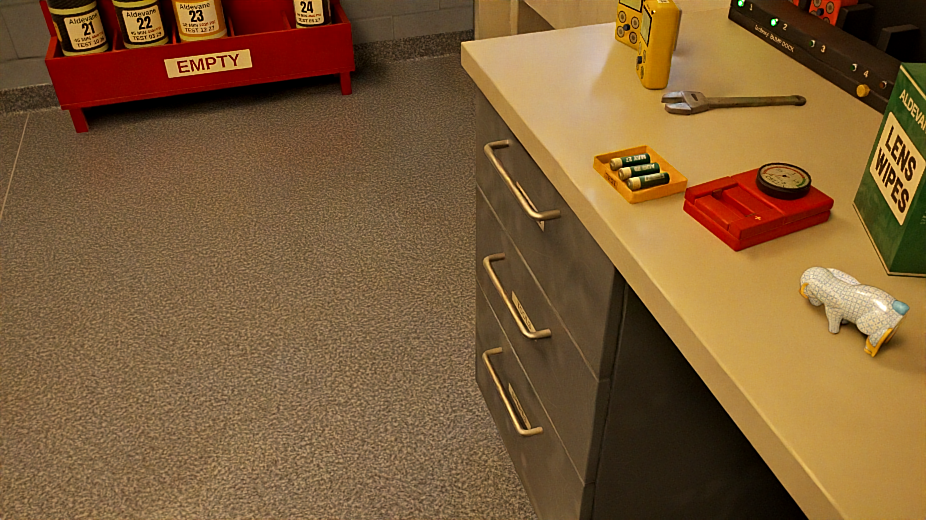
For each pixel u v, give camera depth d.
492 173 1.307
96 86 2.807
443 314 2.075
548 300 1.163
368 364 1.931
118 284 2.189
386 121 2.942
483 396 1.680
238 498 1.627
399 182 2.599
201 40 2.831
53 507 1.614
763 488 1.326
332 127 2.909
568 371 1.132
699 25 1.322
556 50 1.245
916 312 0.743
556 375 1.187
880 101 1.056
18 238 2.369
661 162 0.946
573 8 2.753
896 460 0.607
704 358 0.717
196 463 1.699
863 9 1.169
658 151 0.989
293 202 2.510
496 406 1.586
